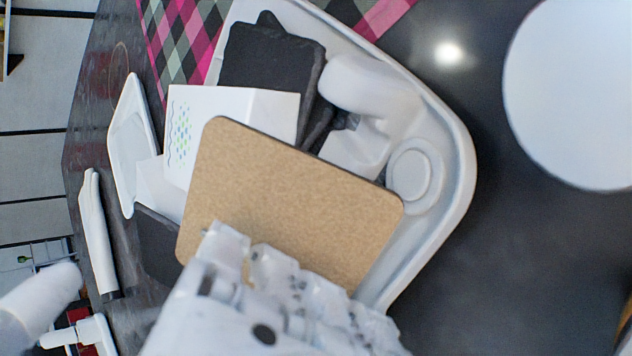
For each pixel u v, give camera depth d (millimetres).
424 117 173
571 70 96
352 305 148
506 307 160
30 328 79
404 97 164
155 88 406
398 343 121
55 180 3032
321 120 204
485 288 168
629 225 120
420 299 194
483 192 165
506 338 160
